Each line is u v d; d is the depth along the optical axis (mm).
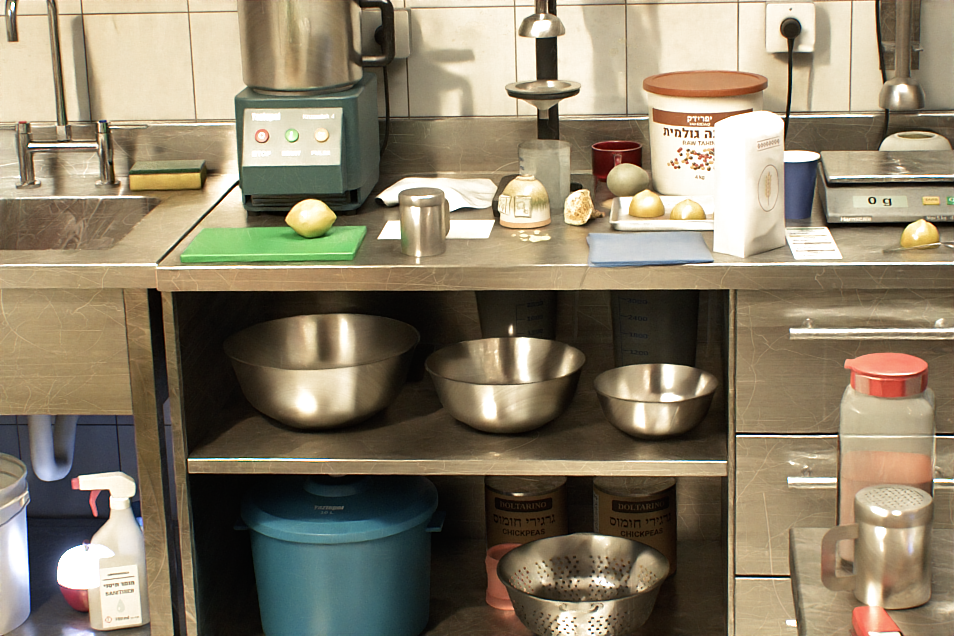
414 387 3570
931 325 3058
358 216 3421
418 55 3711
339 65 3375
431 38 3700
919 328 3012
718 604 3599
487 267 3081
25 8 3760
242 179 3365
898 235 3178
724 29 3642
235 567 3601
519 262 3088
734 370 3129
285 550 3383
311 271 3111
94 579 3437
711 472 3167
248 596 3697
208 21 3732
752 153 3034
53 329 3237
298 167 3349
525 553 3535
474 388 3231
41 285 3182
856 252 3083
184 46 3749
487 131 3706
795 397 3110
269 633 3487
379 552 3379
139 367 3236
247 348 3469
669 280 3058
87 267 3166
